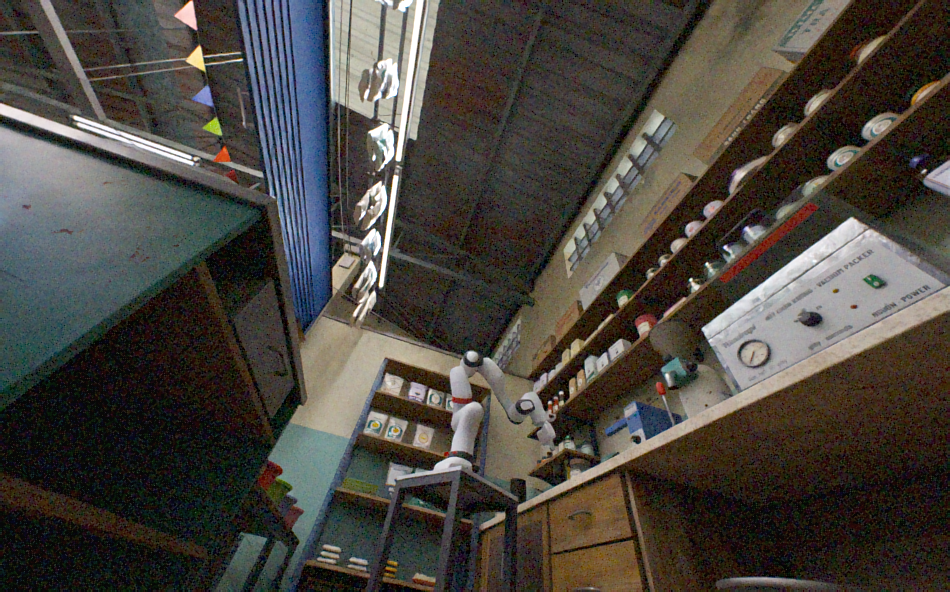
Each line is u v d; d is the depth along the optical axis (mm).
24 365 273
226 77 4516
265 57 1396
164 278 372
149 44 4725
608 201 3121
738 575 895
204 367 617
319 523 1952
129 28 4461
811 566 912
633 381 1785
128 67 4652
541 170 3640
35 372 275
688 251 1488
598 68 2935
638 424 1147
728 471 931
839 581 852
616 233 2681
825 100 1048
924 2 869
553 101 3221
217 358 583
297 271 2362
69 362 700
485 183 3989
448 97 3577
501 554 1647
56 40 1885
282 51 1461
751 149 1398
